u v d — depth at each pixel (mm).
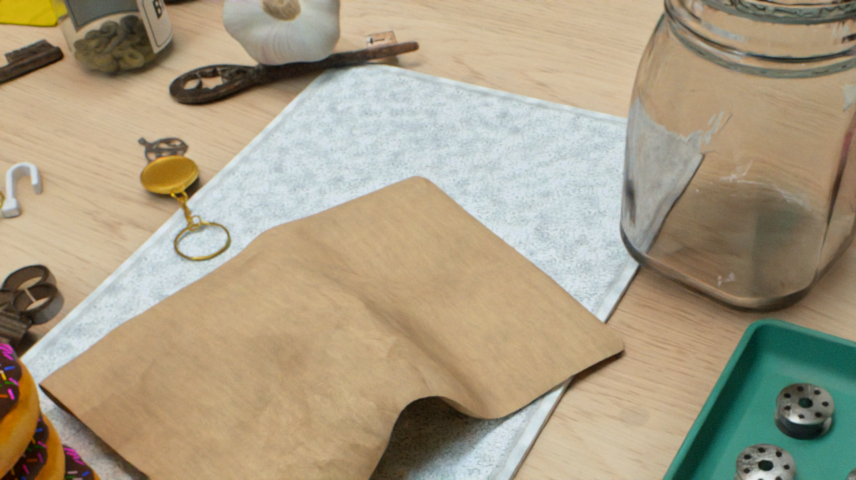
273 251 552
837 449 496
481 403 507
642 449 506
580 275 577
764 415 511
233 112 692
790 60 454
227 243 599
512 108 676
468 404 492
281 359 496
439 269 579
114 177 652
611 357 544
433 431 511
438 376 483
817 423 492
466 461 499
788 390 505
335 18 686
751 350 521
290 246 560
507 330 543
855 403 514
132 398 500
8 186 638
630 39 731
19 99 709
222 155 663
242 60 730
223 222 615
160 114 693
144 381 503
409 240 585
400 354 482
